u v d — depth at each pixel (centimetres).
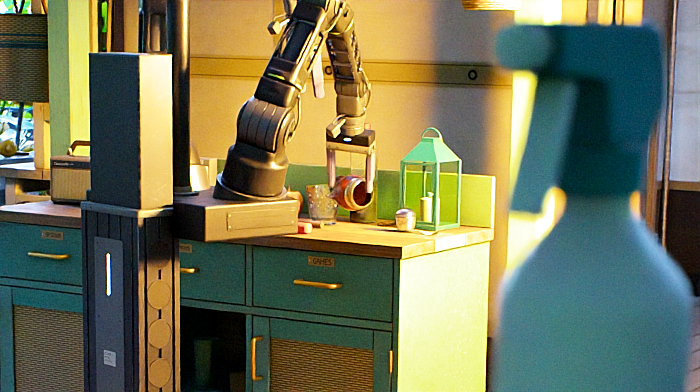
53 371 487.8
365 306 429.4
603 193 63.6
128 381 401.2
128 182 394.0
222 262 450.1
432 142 448.6
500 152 479.7
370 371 432.5
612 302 62.7
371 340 430.1
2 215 486.1
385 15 491.6
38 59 538.7
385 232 445.4
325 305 435.6
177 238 398.1
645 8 858.5
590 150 63.5
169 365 402.4
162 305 398.4
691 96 886.7
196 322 499.9
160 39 425.7
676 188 898.8
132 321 397.3
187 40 401.5
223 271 450.4
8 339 493.9
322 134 508.5
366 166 439.0
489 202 454.5
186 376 489.6
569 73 60.8
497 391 66.2
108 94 395.6
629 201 64.4
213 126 528.2
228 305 451.4
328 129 429.1
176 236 395.8
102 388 409.2
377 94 496.9
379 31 493.4
